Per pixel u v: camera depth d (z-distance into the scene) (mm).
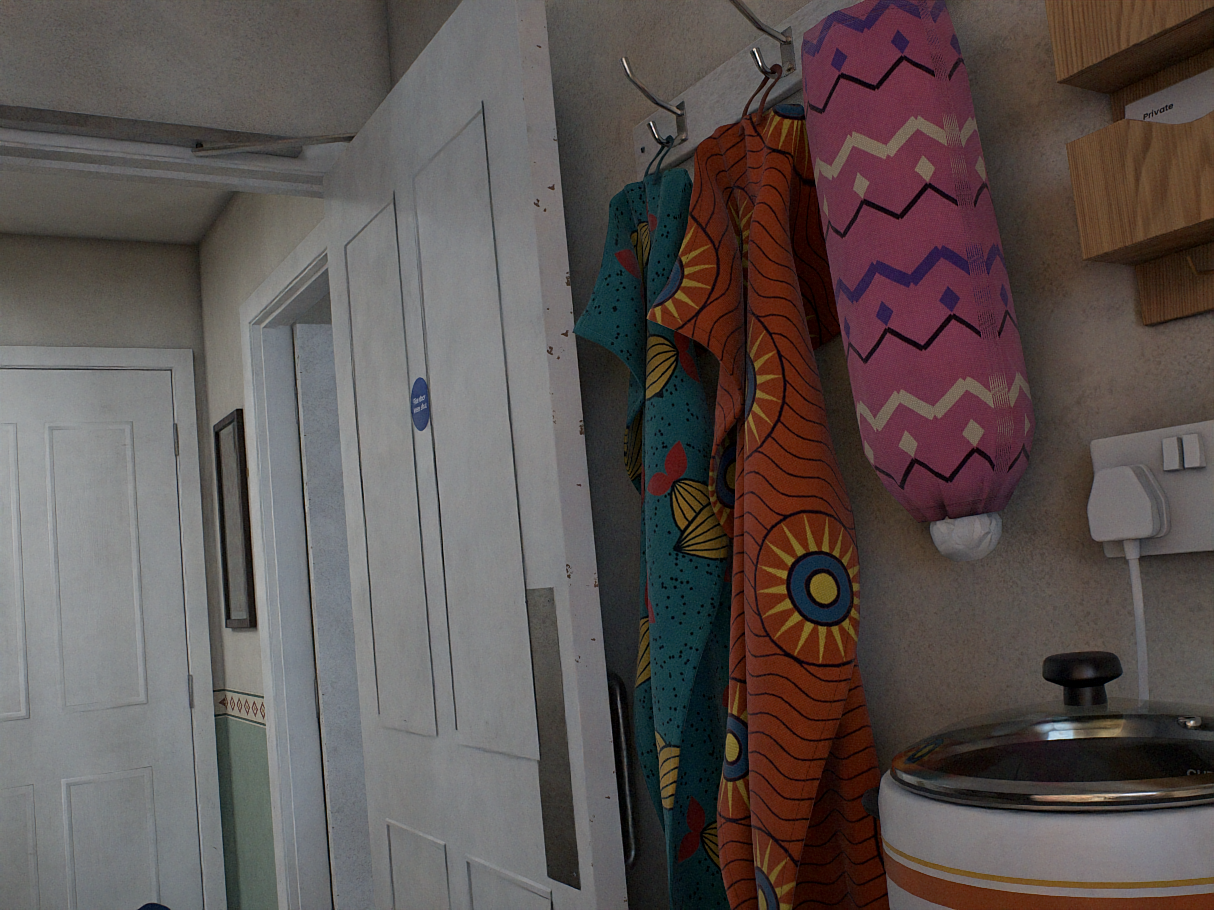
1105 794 531
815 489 967
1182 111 765
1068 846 528
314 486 2977
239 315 3110
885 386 854
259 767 3076
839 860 1000
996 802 558
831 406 1101
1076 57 779
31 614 3166
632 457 1272
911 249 838
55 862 3114
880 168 846
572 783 1230
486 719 1428
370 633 1826
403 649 1690
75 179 2913
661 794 1138
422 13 1944
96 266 3378
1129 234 749
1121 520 772
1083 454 862
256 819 3126
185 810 3307
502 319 1346
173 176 1897
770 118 1054
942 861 574
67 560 3233
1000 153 919
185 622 3388
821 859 1020
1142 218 741
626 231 1255
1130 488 766
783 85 1122
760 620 963
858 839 957
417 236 1577
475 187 1403
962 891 563
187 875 3285
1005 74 912
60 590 3213
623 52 1401
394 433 1693
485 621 1420
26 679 3135
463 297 1447
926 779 601
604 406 1465
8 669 3118
